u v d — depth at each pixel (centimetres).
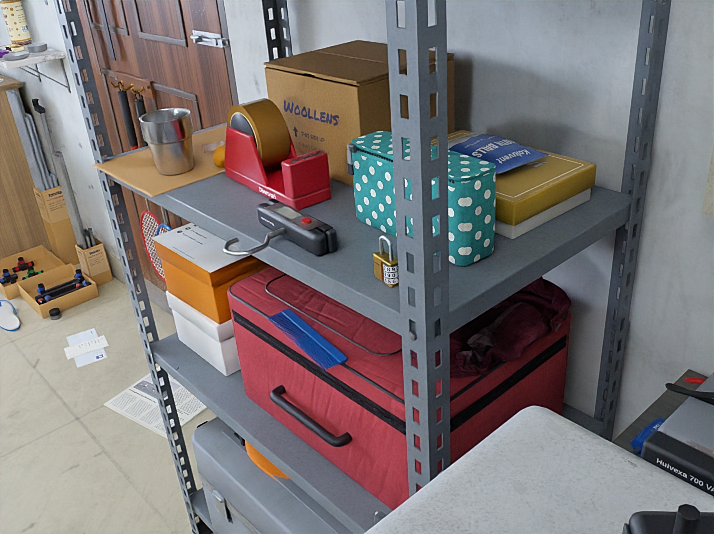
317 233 83.4
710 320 95.0
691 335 98.0
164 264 133.5
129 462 191.1
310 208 97.6
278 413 116.9
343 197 100.2
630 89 91.4
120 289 278.0
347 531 118.3
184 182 109.9
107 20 204.0
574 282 110.3
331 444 99.6
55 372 230.8
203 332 131.5
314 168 96.1
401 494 95.7
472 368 88.9
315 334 101.4
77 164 272.8
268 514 123.4
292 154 103.4
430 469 78.1
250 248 91.7
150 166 117.8
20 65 230.8
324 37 133.7
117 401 214.3
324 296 111.2
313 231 83.9
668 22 82.6
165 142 109.1
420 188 62.0
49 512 176.9
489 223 78.8
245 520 133.8
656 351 103.4
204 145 125.7
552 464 52.2
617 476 50.7
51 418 209.9
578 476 51.0
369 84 96.0
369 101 97.0
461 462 53.4
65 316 262.4
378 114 98.9
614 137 95.7
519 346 93.2
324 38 133.8
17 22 250.3
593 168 91.0
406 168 62.4
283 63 107.5
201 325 130.0
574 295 111.2
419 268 66.2
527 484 50.7
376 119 99.0
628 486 49.8
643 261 99.5
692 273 94.5
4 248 299.8
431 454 77.3
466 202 75.5
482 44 106.6
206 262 122.4
